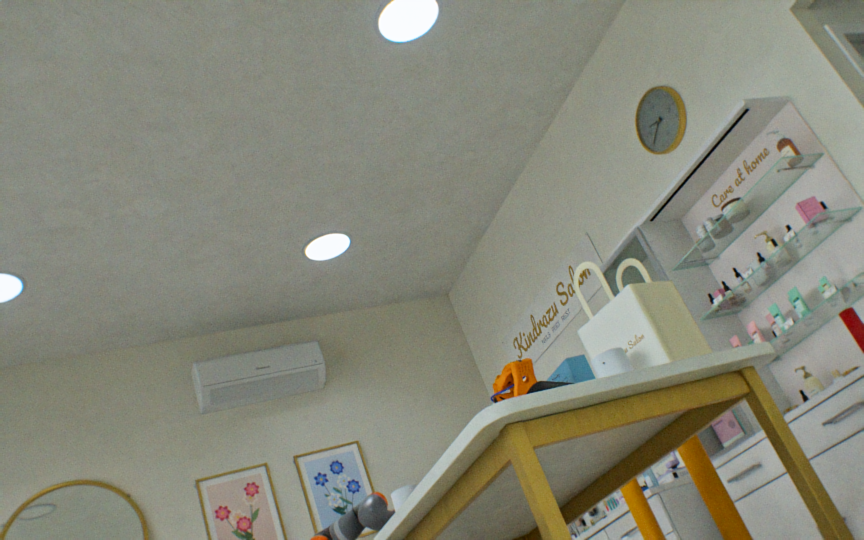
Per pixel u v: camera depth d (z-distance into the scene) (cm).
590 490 232.3
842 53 332.0
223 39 353.5
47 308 475.0
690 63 388.5
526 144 500.3
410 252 563.5
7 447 488.1
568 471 206.8
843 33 338.4
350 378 576.6
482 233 575.9
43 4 311.3
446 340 617.1
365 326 602.8
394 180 484.1
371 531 522.2
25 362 515.3
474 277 598.8
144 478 501.1
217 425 531.3
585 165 467.1
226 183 434.3
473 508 205.2
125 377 530.7
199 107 381.9
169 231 452.6
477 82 434.8
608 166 449.6
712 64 377.0
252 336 571.9
